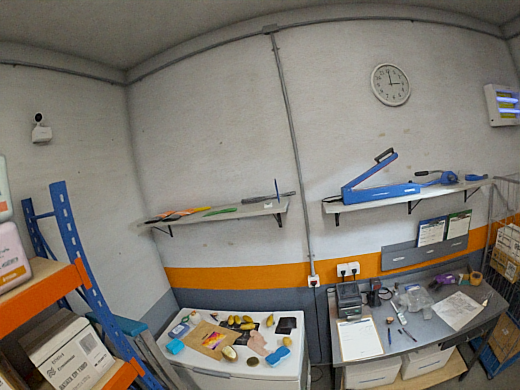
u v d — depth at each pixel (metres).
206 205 1.448
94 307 0.548
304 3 1.016
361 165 1.205
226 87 1.271
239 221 1.422
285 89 1.186
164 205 1.520
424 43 0.944
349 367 1.067
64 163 0.884
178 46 1.271
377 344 0.847
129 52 1.141
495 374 0.481
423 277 1.219
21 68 0.501
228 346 1.041
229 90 1.271
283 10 1.086
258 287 1.495
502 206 0.950
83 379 0.396
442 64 0.945
